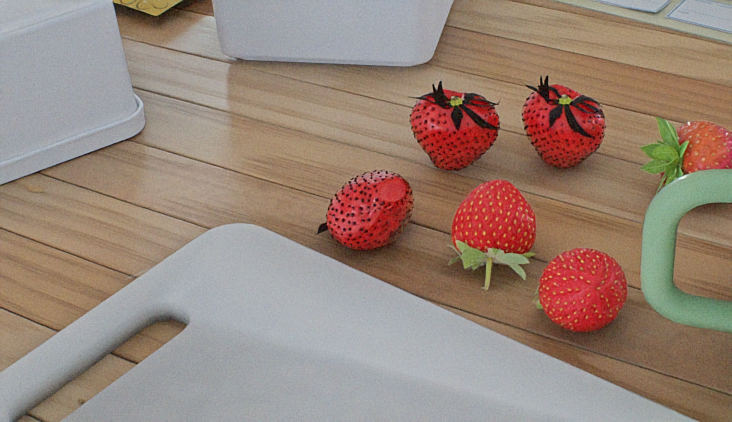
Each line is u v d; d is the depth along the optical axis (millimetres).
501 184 489
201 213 542
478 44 648
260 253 501
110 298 484
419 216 529
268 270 492
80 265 518
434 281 493
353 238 498
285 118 602
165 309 482
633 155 555
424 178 552
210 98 623
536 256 502
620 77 611
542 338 462
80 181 570
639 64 620
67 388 457
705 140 502
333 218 500
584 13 669
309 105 610
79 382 459
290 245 504
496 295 484
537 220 521
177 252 506
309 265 493
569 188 538
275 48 637
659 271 405
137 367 451
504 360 440
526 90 607
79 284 508
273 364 447
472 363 440
